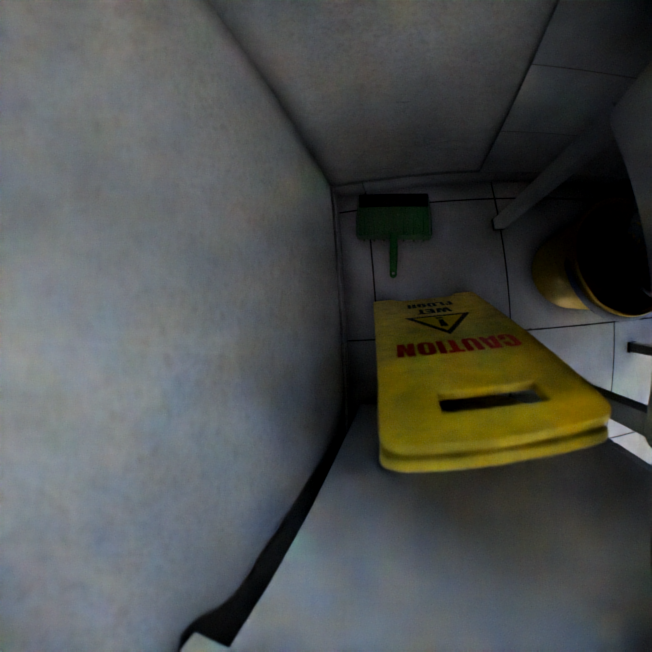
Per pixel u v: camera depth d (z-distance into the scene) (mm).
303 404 428
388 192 765
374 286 779
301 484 388
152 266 164
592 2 108
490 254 678
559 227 606
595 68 192
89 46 83
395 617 134
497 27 197
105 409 120
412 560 199
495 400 408
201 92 200
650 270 165
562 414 148
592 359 571
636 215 333
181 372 185
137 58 121
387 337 424
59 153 89
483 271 685
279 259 375
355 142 530
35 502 66
